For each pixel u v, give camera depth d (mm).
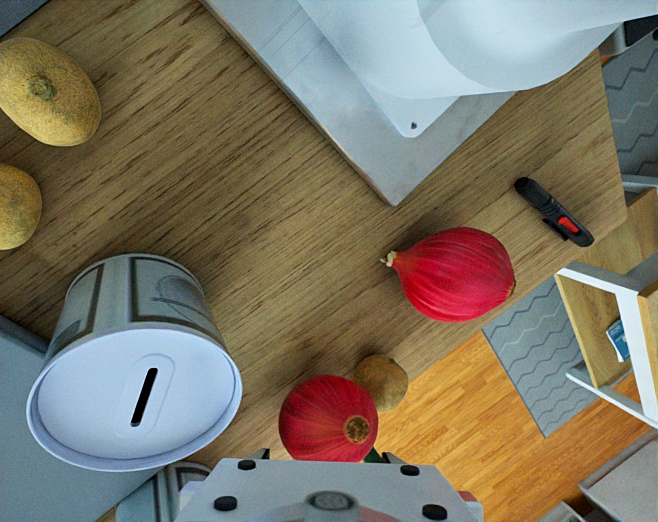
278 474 130
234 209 255
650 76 1281
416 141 265
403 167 270
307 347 323
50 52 159
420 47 174
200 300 217
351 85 235
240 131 236
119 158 221
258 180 252
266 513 94
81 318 171
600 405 2145
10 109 163
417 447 1736
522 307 1561
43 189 215
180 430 187
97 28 194
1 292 229
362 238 296
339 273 303
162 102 216
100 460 178
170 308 178
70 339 157
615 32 323
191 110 222
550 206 327
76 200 222
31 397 150
